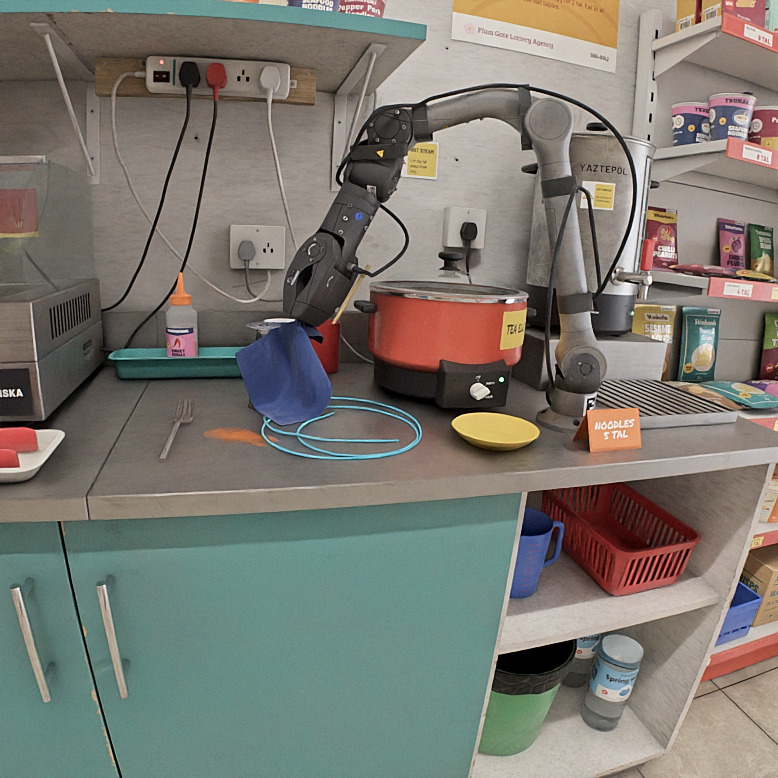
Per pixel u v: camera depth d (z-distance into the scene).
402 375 0.862
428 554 0.664
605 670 1.036
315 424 0.768
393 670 0.709
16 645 0.565
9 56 0.732
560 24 1.074
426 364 0.824
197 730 0.663
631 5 1.097
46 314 0.687
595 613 0.866
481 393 0.796
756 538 1.205
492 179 1.144
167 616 0.602
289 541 0.611
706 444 0.754
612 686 1.030
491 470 0.639
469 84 1.072
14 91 0.869
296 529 0.609
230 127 0.989
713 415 0.840
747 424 0.858
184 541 0.580
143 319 1.026
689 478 0.997
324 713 0.704
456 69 1.056
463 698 0.762
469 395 0.818
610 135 0.903
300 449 0.675
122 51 0.754
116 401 0.821
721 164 1.067
